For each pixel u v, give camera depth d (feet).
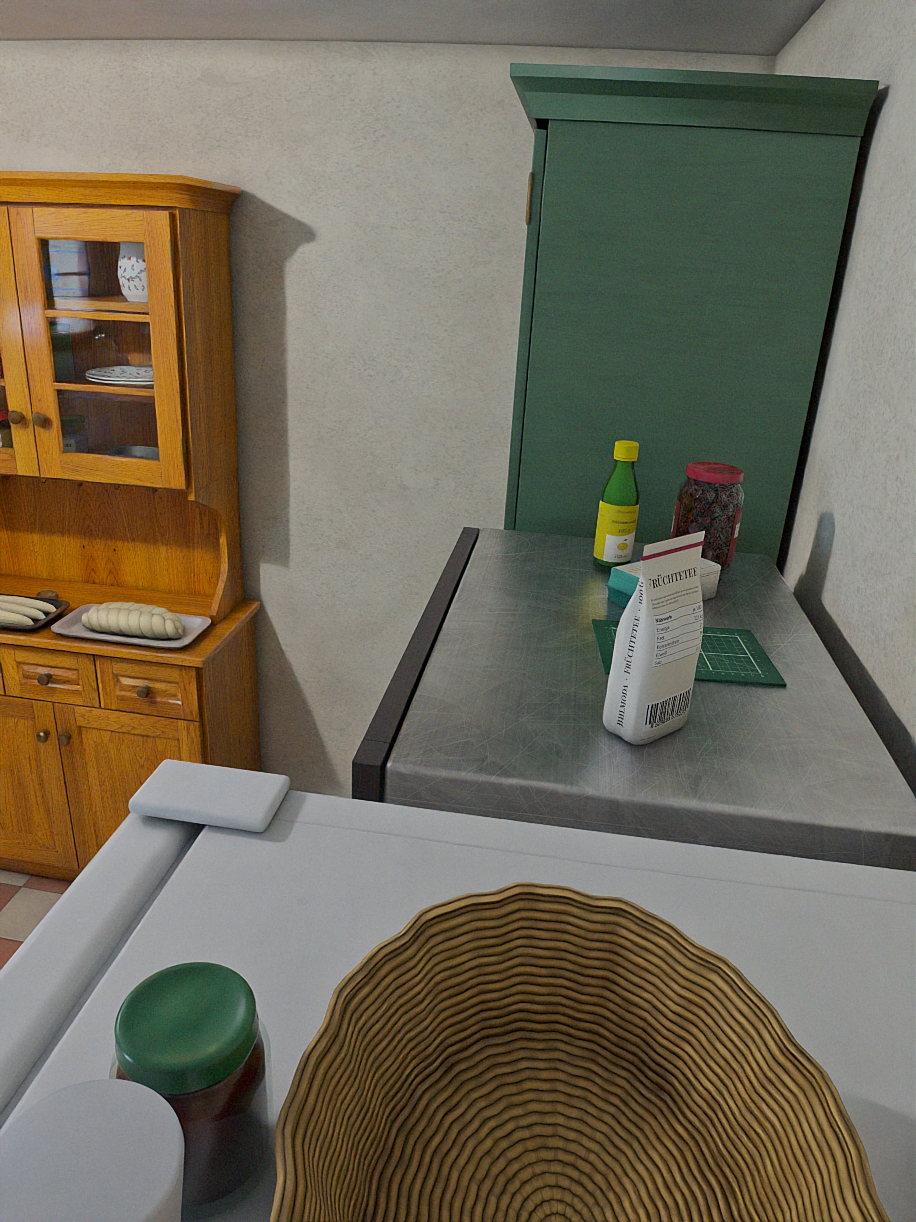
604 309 3.995
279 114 6.465
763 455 4.139
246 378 7.302
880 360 3.252
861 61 3.820
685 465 4.214
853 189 3.788
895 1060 1.421
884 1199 1.195
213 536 7.812
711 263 3.849
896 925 1.730
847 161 3.610
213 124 6.561
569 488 4.347
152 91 6.530
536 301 4.027
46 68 6.573
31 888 8.221
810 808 2.102
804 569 4.000
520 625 3.066
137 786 7.541
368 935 1.637
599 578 3.568
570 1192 1.165
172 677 7.035
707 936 1.680
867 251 3.521
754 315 3.905
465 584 3.418
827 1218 1.001
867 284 3.485
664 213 3.800
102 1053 1.357
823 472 3.854
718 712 2.540
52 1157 0.841
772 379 3.999
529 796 2.159
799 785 2.196
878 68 3.567
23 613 7.304
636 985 1.378
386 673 8.200
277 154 6.578
